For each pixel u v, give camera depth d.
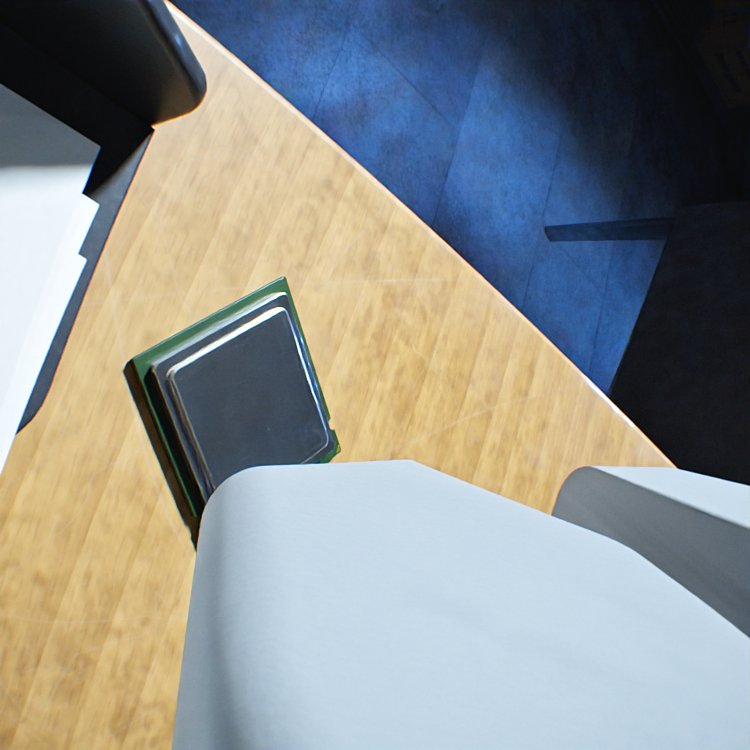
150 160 0.141
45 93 0.106
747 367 1.131
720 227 1.377
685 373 1.189
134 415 0.140
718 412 1.105
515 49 1.613
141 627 0.140
